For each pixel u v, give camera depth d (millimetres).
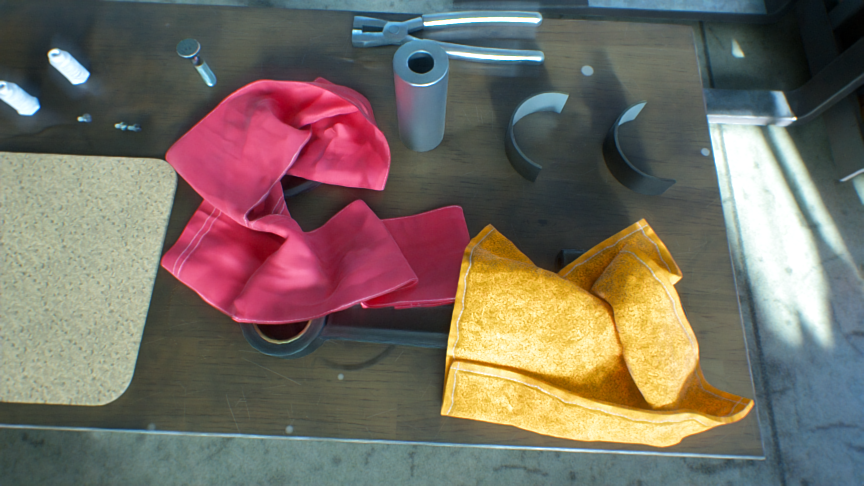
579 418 353
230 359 398
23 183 443
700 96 489
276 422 383
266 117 430
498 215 444
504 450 1151
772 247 1329
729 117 1401
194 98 480
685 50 508
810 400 1198
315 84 441
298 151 431
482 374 376
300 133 434
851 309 1275
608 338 358
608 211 447
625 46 508
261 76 490
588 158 464
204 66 461
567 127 475
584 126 476
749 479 1138
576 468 1140
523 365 372
